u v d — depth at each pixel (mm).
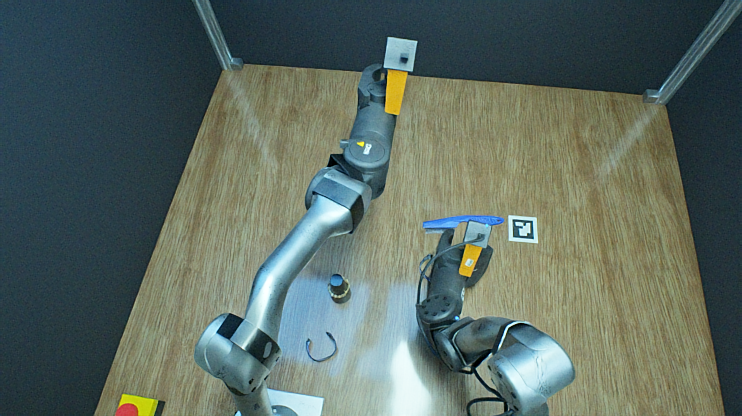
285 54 1264
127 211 943
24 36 646
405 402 881
